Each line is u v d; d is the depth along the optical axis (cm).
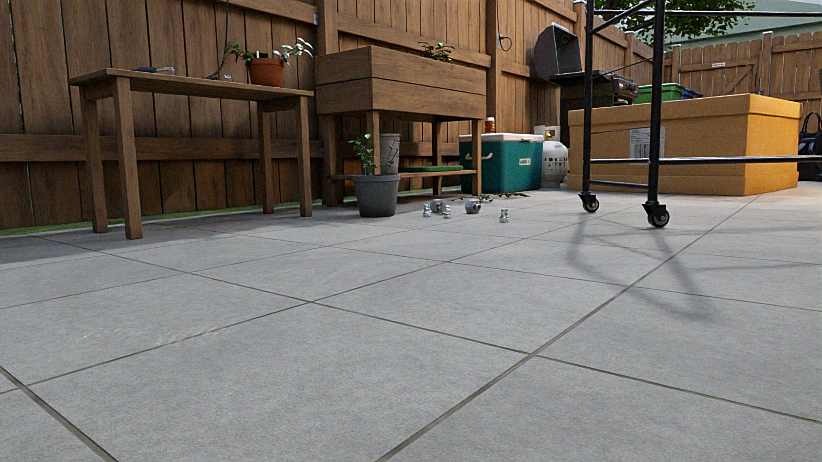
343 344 66.1
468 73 291.2
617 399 49.7
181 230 181.4
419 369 57.8
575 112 343.5
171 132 211.0
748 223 170.3
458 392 51.9
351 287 95.5
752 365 57.0
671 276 99.1
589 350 62.4
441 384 53.8
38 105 174.8
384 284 97.3
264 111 226.4
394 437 43.8
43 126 176.3
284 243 148.2
